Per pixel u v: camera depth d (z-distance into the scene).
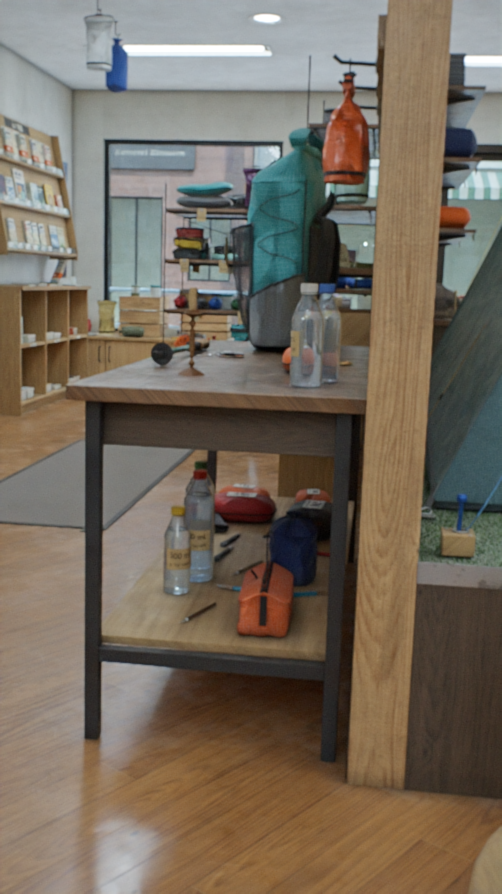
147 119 8.140
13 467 4.747
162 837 1.653
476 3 5.338
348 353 2.899
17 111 7.002
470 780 1.813
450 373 3.251
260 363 2.451
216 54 6.743
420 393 1.711
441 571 1.755
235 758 1.933
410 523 1.751
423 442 1.724
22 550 3.333
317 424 1.860
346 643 2.570
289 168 2.769
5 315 6.370
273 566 2.164
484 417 2.137
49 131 7.686
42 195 7.229
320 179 2.908
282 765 1.911
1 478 4.485
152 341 7.856
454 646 1.776
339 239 2.951
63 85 7.957
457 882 1.554
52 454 5.097
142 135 8.166
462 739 1.802
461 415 2.458
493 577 1.744
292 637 2.004
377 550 1.767
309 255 2.828
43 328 6.867
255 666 1.921
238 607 2.177
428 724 1.807
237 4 5.507
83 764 1.890
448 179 4.872
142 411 1.902
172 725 2.067
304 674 1.910
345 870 1.576
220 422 1.885
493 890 0.532
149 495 4.234
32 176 7.113
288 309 2.765
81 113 8.206
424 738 1.812
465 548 1.800
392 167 1.657
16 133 6.890
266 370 2.265
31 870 1.550
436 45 1.616
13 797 1.763
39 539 3.478
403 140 1.647
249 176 5.787
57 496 4.141
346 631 2.658
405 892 1.524
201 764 1.905
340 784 1.846
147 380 1.963
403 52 1.625
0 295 6.353
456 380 2.909
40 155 7.344
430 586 1.764
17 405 6.458
